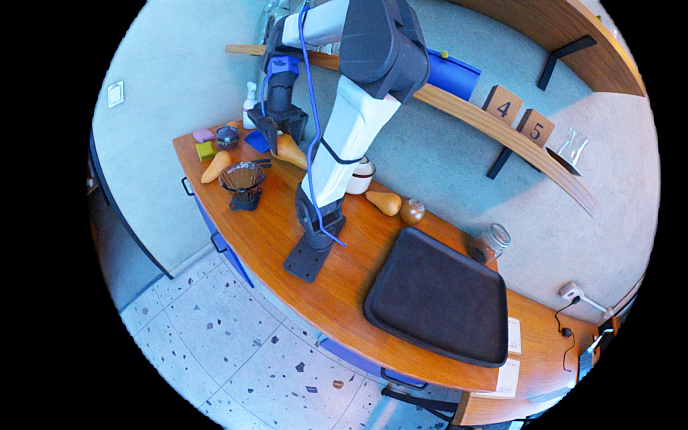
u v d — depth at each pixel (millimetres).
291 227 375
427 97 259
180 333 356
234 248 276
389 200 488
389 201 486
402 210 498
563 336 323
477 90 394
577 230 357
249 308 732
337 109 189
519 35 271
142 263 448
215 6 303
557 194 374
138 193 331
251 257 280
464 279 379
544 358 257
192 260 727
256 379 414
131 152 261
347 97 168
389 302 290
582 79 214
